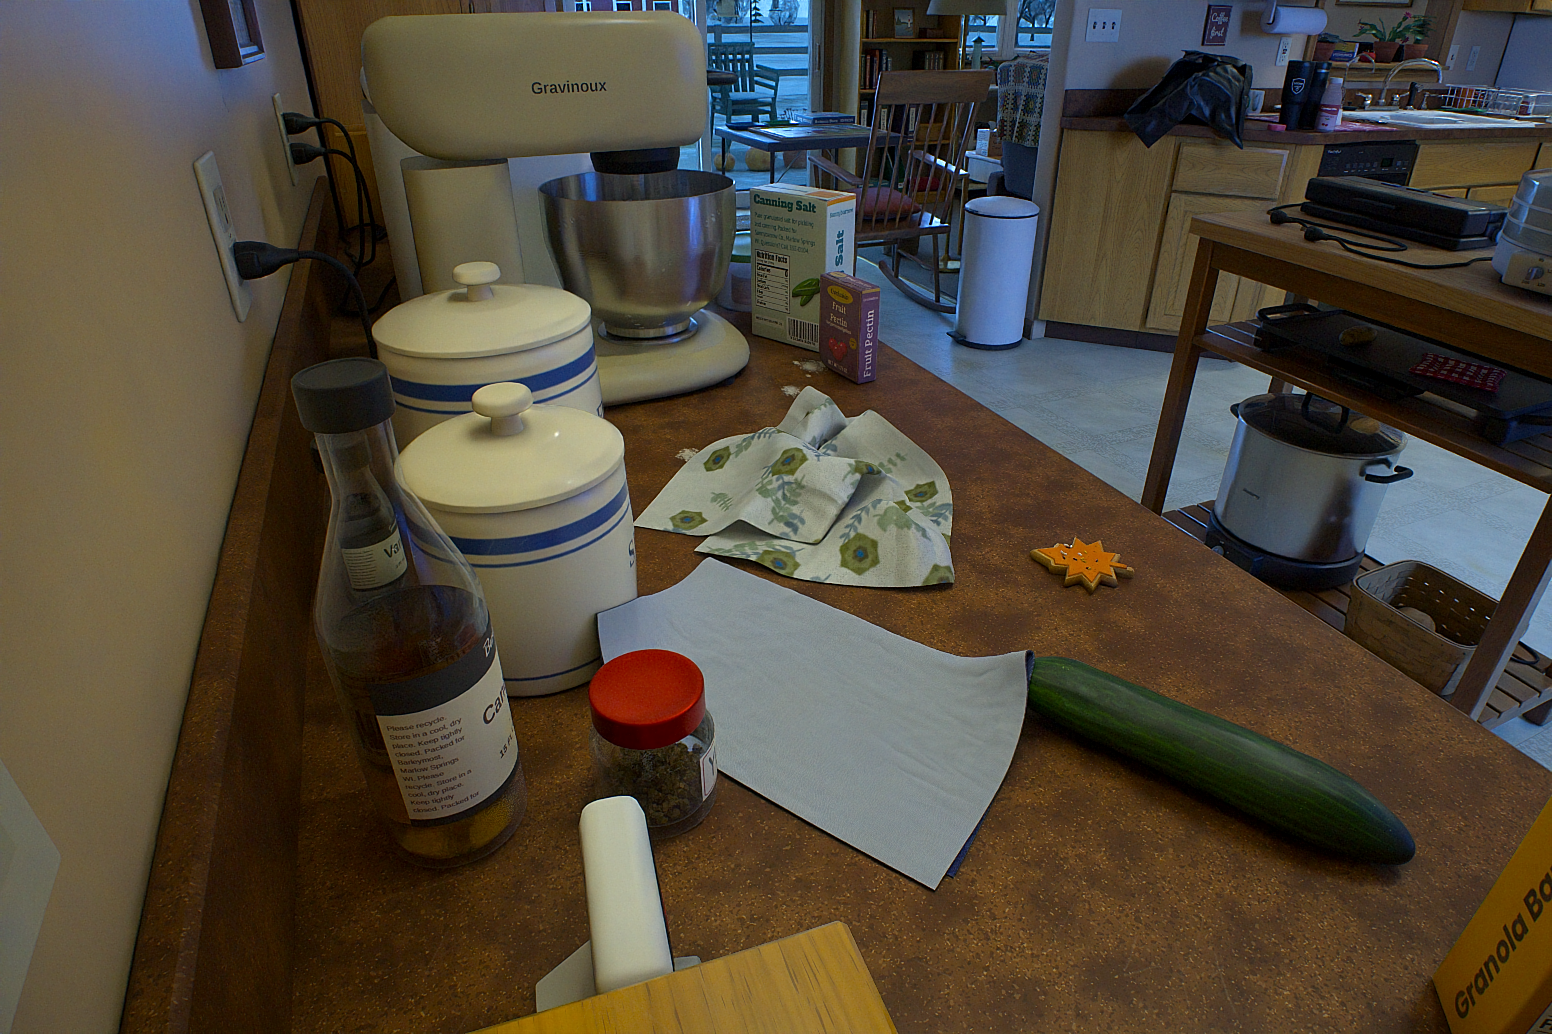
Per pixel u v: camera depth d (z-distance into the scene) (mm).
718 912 381
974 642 546
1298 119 3126
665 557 630
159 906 268
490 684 376
